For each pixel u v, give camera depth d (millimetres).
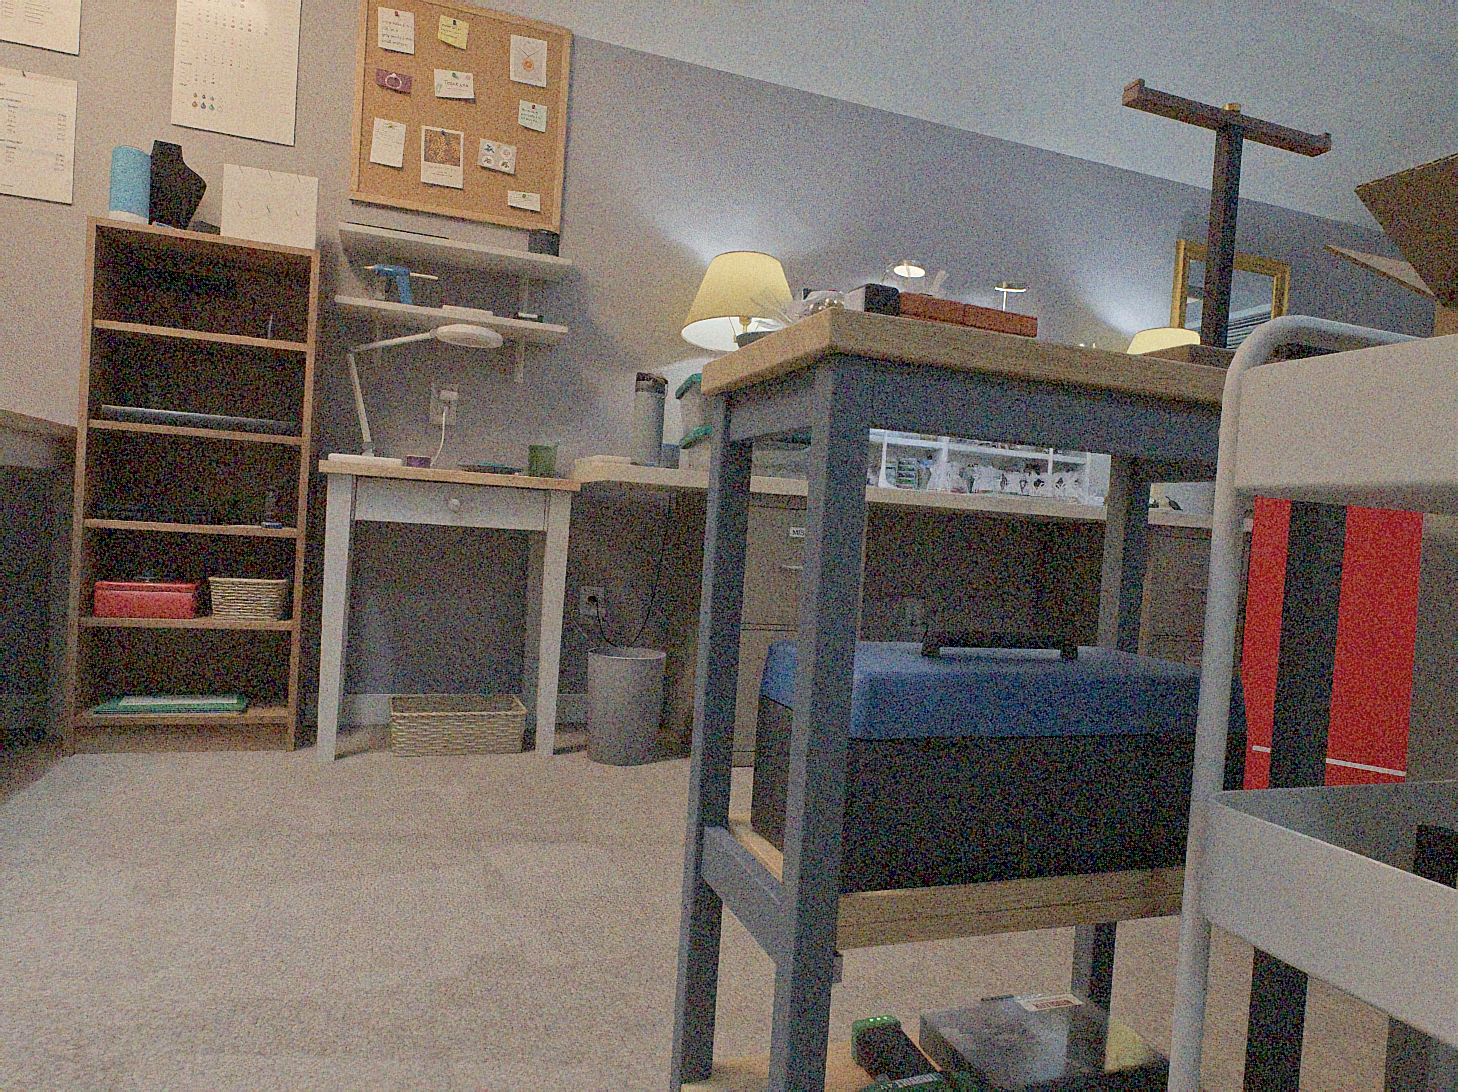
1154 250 3450
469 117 2601
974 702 735
